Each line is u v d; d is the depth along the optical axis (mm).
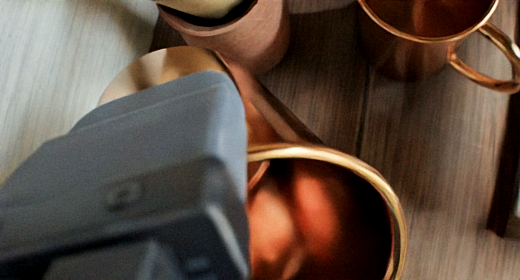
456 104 311
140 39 352
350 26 337
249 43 270
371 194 102
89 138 69
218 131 57
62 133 274
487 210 296
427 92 317
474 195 299
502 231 291
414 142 314
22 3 219
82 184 54
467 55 314
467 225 297
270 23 269
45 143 77
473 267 292
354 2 339
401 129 318
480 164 301
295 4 350
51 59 252
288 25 307
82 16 273
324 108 332
